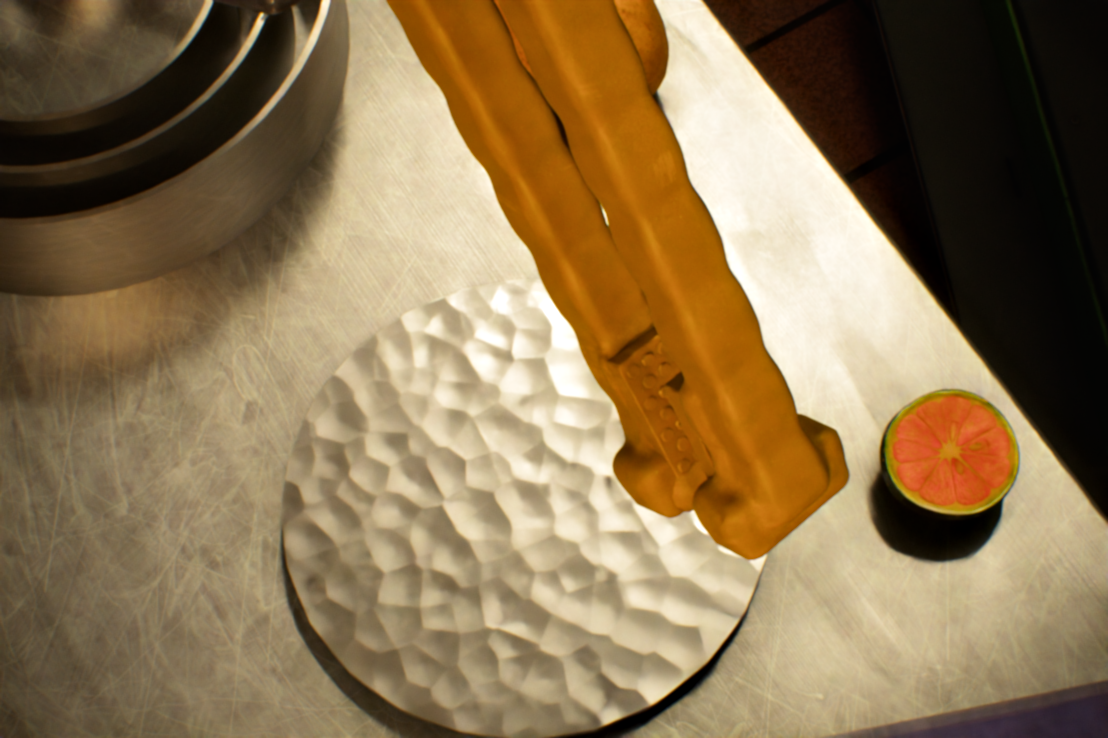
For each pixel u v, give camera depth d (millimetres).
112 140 1012
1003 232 1867
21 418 1001
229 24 1045
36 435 998
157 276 1027
